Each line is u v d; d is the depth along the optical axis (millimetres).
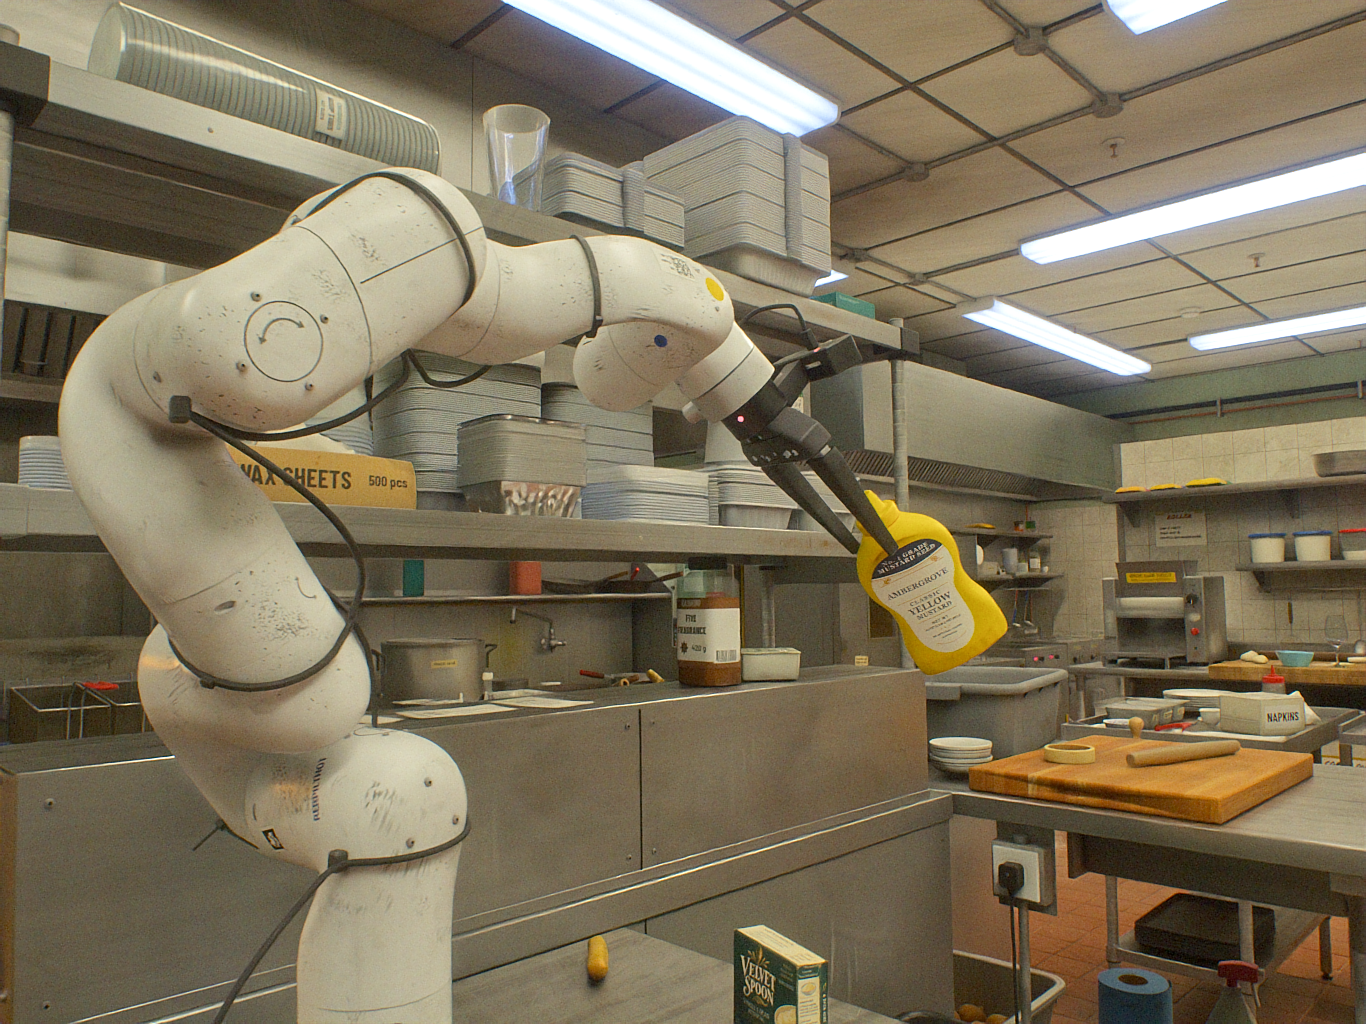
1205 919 2945
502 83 3125
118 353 517
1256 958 2749
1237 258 5027
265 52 2584
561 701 1322
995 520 8382
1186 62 3129
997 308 5671
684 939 1321
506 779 1144
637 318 696
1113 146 3688
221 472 545
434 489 1374
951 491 7775
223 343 461
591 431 1584
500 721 1145
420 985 602
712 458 1816
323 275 494
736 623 1525
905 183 4067
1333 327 6110
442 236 545
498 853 1130
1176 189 4144
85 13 2279
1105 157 3832
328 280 496
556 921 1169
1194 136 3653
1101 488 7696
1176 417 7893
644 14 2735
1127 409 8218
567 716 1213
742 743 1432
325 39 2707
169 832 886
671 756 1331
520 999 1006
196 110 969
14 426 3111
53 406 3095
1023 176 4007
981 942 2934
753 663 1583
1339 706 4612
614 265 691
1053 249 4662
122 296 2299
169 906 881
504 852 1136
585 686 4071
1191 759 1857
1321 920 3123
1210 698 3288
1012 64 3140
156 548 513
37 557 3133
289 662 552
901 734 1719
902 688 1731
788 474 939
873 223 4510
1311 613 4872
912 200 4247
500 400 1460
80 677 2854
